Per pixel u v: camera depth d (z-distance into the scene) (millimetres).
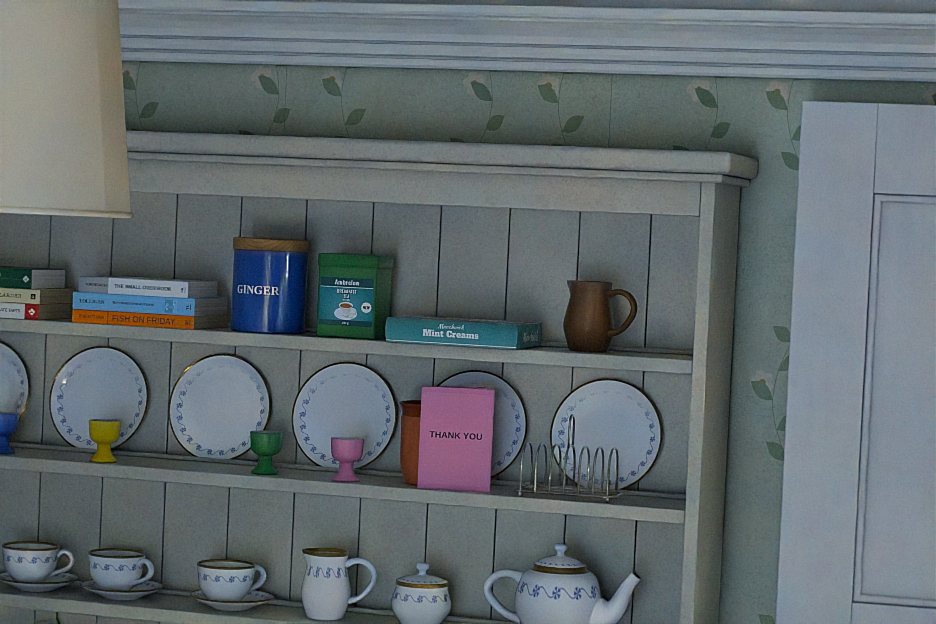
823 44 3427
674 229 3498
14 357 3795
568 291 3546
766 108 3489
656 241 3506
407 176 3419
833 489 3331
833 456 3330
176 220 3726
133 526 3756
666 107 3531
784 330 3488
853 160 3314
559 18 3494
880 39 3397
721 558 3522
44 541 3801
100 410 3749
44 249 3790
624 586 3398
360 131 3669
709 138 3514
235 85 3727
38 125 1414
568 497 3409
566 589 3385
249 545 3700
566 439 3531
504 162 3347
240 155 3475
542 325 3558
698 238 3488
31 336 3800
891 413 3324
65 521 3790
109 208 1476
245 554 3703
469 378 3584
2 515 3821
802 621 3345
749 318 3503
